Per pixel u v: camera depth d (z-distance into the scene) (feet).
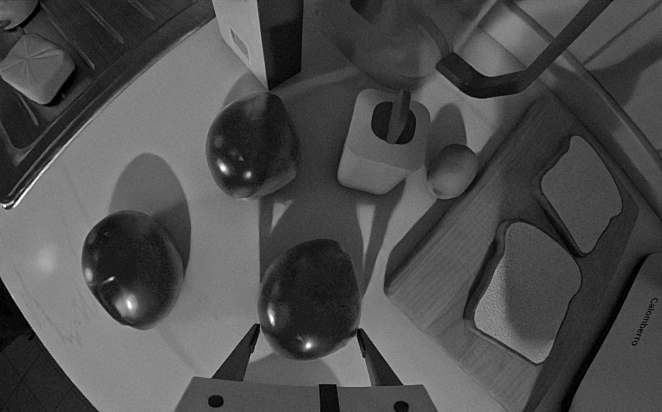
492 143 1.037
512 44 1.122
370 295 0.862
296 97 0.973
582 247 0.876
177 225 0.832
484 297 0.793
